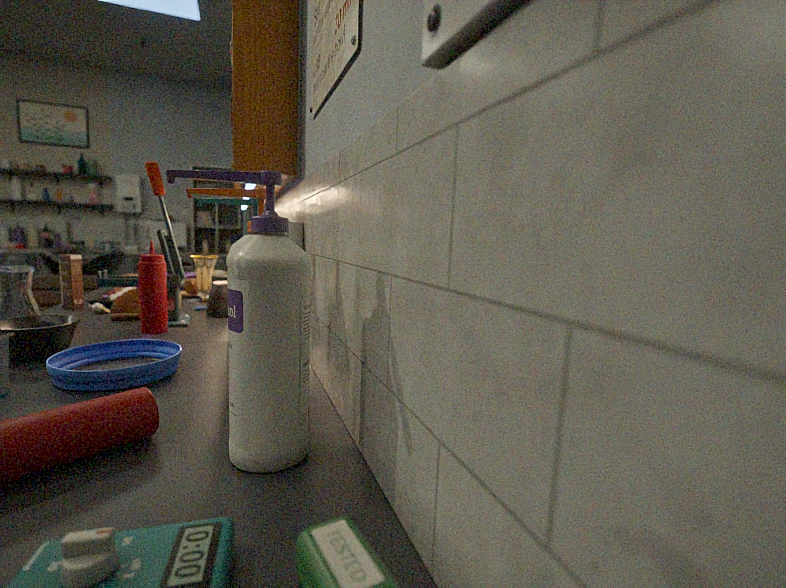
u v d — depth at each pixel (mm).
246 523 325
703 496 115
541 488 177
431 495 278
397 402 335
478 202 221
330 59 571
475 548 227
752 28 103
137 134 4843
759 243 102
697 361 116
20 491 351
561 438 166
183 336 899
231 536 283
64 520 319
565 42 161
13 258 4249
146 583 237
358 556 211
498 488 206
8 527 309
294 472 398
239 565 283
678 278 121
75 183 4691
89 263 3143
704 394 114
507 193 197
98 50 4202
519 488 191
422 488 291
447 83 251
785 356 97
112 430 406
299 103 853
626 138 137
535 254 179
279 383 385
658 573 127
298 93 850
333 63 554
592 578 151
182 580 238
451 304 250
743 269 105
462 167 236
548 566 173
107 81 4669
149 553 260
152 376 613
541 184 175
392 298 344
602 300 146
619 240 140
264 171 383
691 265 117
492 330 210
